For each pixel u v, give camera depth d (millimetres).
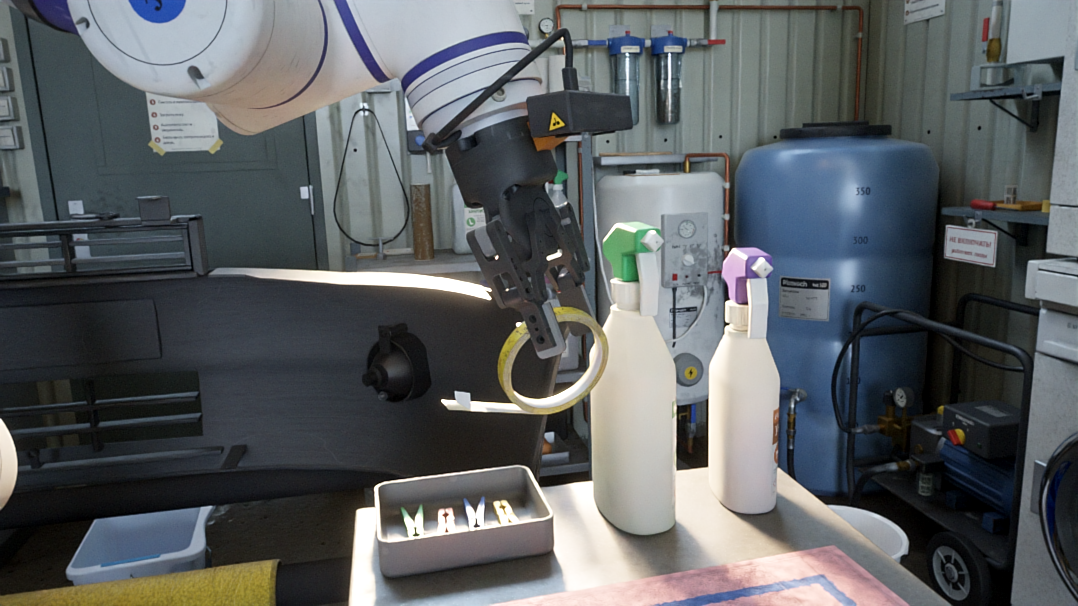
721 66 2889
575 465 2641
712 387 741
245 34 385
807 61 2955
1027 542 1715
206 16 381
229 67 390
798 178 2427
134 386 2676
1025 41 2090
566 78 511
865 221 2383
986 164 2449
